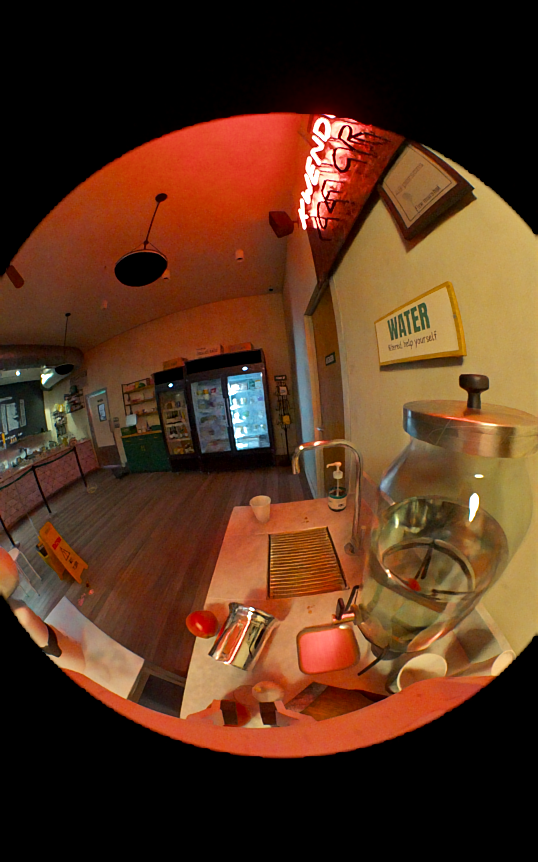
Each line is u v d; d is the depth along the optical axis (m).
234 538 0.591
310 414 2.111
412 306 0.309
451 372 0.279
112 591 0.890
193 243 1.474
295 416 3.998
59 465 2.647
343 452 1.317
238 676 0.160
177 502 2.503
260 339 3.612
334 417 1.454
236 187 0.725
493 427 0.067
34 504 1.594
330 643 0.229
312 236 0.751
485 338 0.174
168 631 0.719
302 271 1.361
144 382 3.681
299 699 0.079
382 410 0.599
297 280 1.663
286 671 0.175
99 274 1.193
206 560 1.481
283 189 0.818
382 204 0.222
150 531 1.826
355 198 0.262
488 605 0.112
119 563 1.241
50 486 2.233
